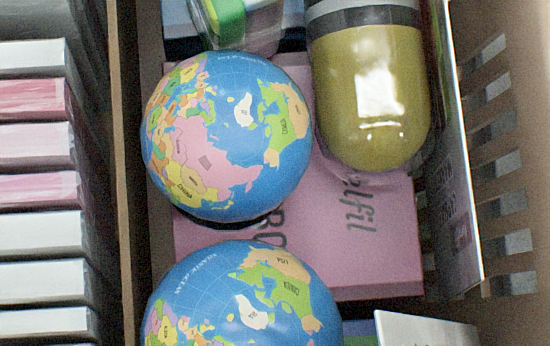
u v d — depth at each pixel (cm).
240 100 34.7
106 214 46.4
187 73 35.5
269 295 33.0
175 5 42.0
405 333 30.3
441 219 39.4
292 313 33.0
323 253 39.9
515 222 38.4
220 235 40.1
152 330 33.9
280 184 35.3
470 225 35.0
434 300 49.2
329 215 40.2
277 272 33.6
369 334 39.3
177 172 35.0
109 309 42.2
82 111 41.4
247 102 34.7
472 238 34.9
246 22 36.9
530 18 37.0
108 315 41.6
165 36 41.7
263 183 35.0
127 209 38.3
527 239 48.5
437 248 40.5
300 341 32.8
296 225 40.2
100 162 46.2
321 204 40.3
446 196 38.2
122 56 40.8
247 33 37.9
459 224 36.5
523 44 37.5
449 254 38.5
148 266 47.1
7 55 36.2
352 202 40.3
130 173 40.6
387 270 39.8
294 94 35.8
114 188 50.1
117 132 38.8
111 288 44.9
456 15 42.7
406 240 40.0
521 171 37.9
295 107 35.5
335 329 33.9
